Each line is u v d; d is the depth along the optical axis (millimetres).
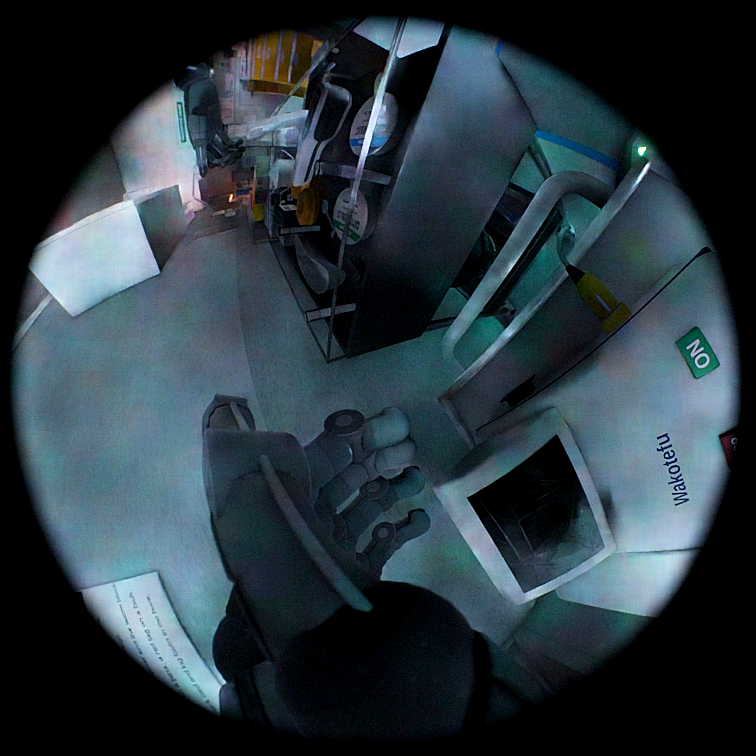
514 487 123
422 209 166
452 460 381
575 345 133
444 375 500
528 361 190
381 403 411
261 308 465
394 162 140
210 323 398
